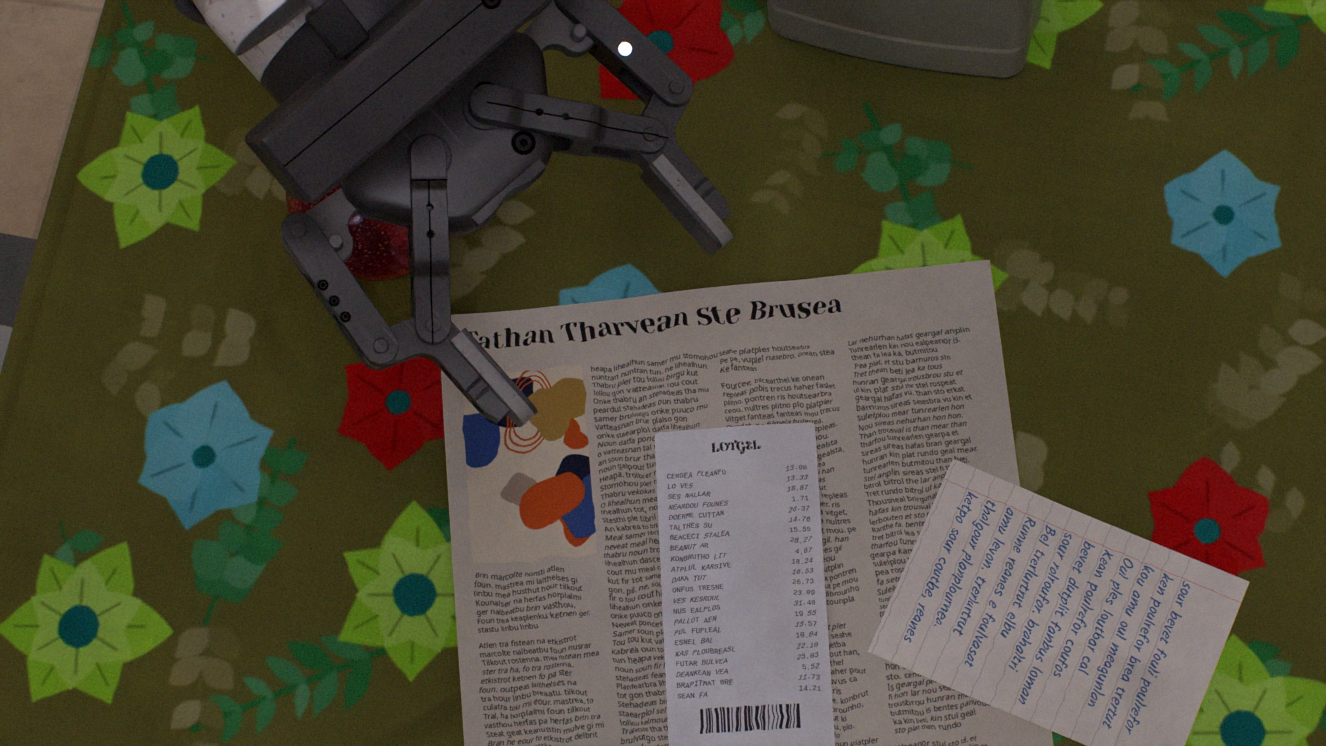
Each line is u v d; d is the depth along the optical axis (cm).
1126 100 98.4
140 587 95.4
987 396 95.0
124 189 100.6
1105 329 95.6
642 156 86.0
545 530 94.8
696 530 94.1
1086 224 96.9
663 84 85.9
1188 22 99.2
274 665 94.0
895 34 96.8
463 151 84.7
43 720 94.0
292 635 94.3
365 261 94.4
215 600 95.0
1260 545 92.5
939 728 91.3
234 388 97.6
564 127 84.7
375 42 76.3
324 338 97.9
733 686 92.2
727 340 96.3
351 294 83.6
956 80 99.2
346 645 94.1
